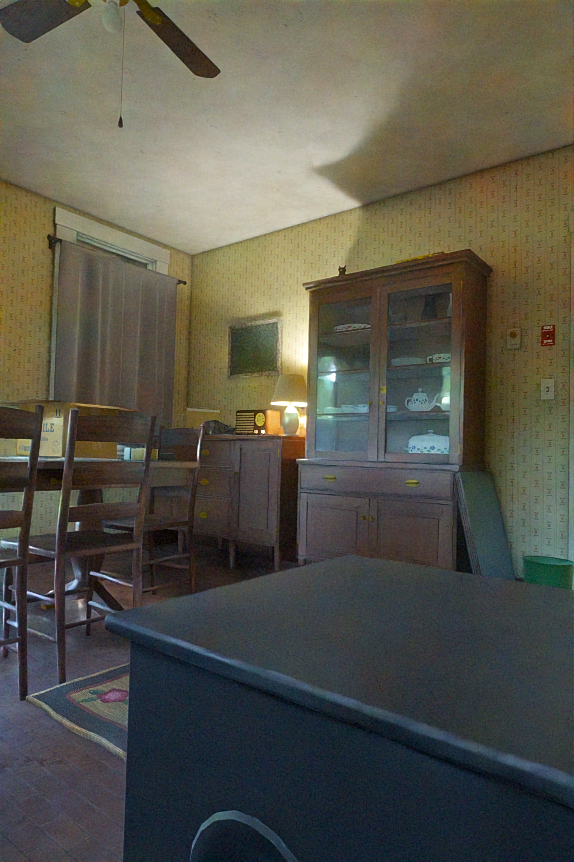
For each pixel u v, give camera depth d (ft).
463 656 1.394
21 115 9.483
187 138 10.052
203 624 1.594
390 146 10.137
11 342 11.986
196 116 9.379
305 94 8.726
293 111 9.171
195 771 1.463
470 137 9.783
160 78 8.439
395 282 10.612
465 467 9.647
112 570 11.889
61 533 6.223
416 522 9.891
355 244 12.648
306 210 12.918
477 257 9.909
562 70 8.033
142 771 1.596
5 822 3.886
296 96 8.781
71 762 4.643
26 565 5.895
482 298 10.463
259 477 11.968
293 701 1.219
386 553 10.231
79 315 13.085
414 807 1.084
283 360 13.814
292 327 13.681
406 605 1.852
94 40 7.685
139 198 12.525
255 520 11.986
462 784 1.028
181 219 13.612
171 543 15.459
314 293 11.793
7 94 8.924
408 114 9.169
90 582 7.765
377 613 1.750
